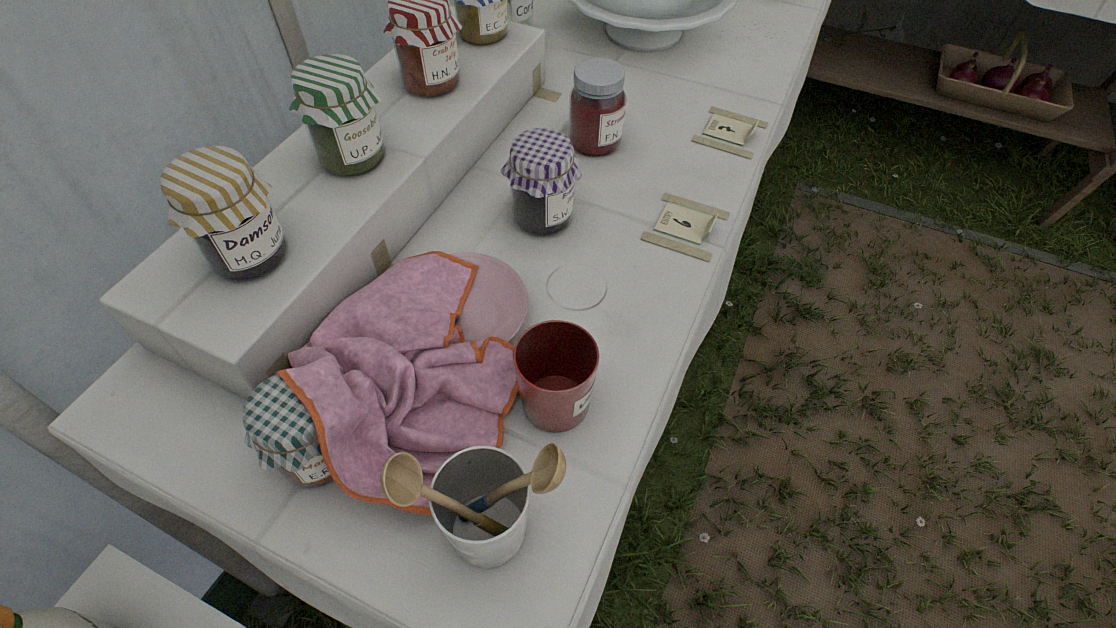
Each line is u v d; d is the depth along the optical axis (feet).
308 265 1.878
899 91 5.664
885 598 3.813
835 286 5.360
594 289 2.174
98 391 1.899
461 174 2.497
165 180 1.604
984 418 4.588
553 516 1.683
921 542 4.028
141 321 1.753
